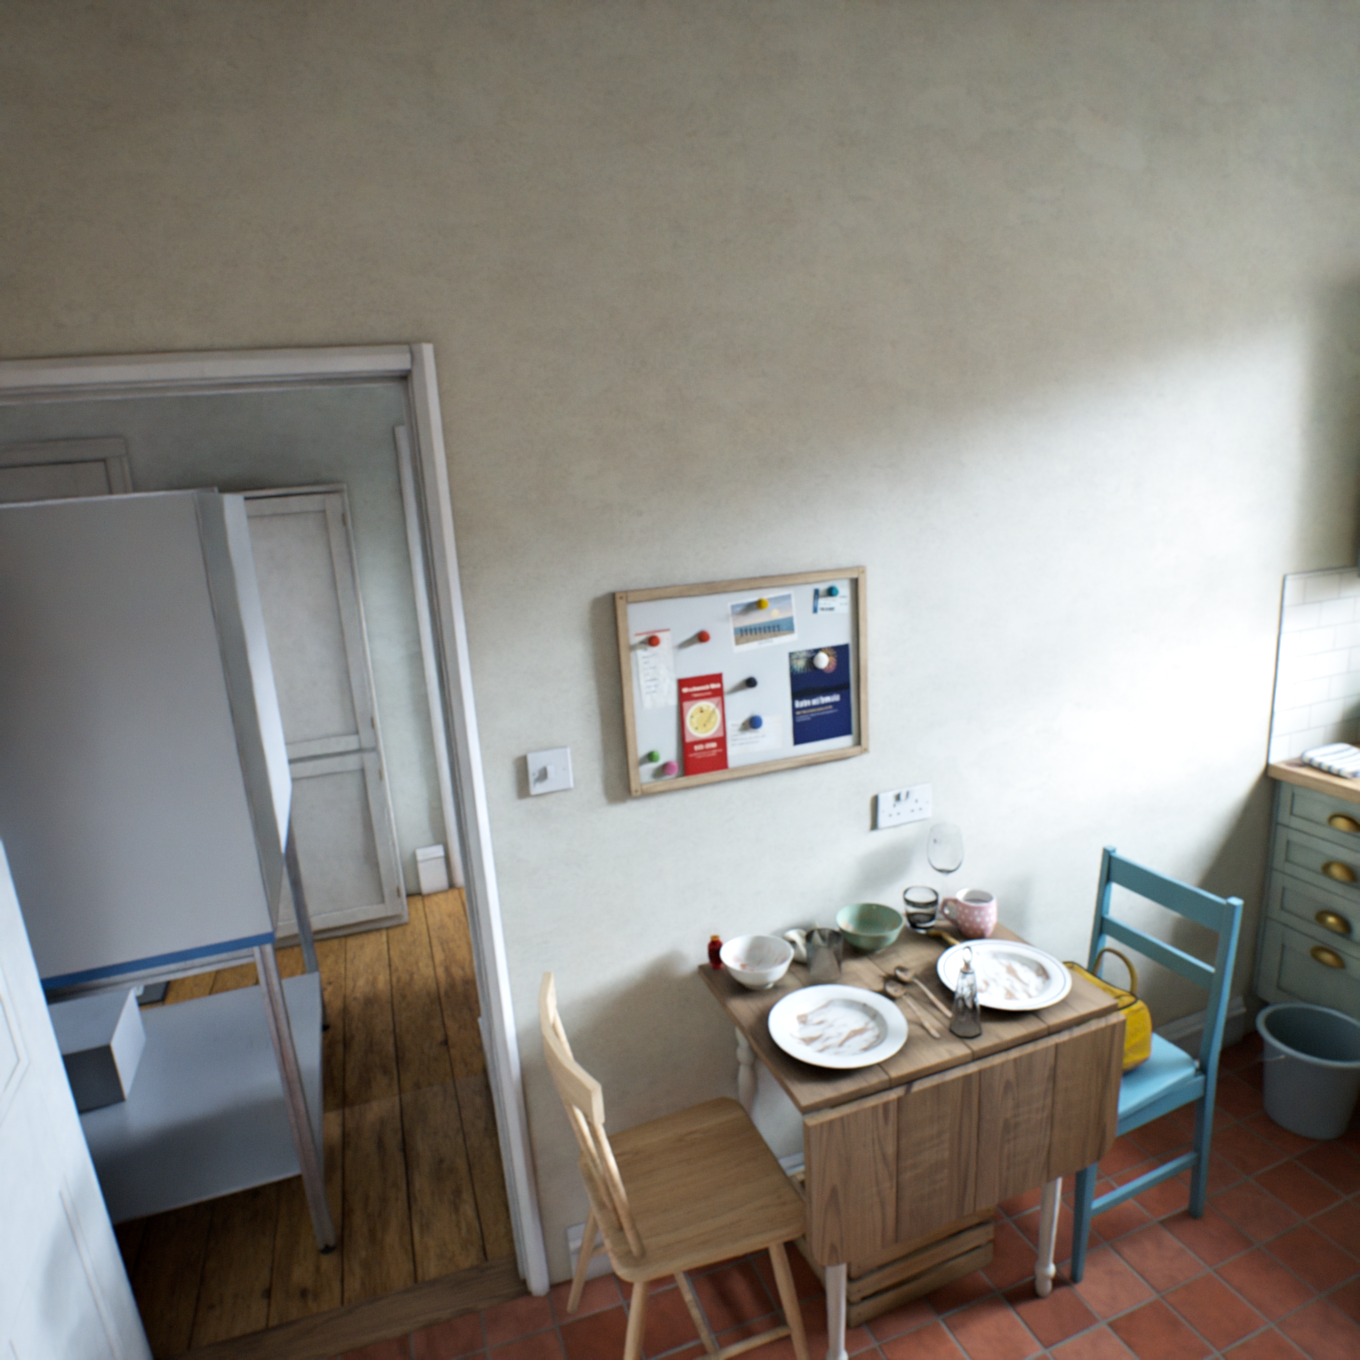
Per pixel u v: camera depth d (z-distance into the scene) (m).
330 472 3.624
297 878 2.932
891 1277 1.865
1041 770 2.195
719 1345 1.840
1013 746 2.150
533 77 1.506
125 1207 2.000
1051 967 1.808
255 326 1.442
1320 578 2.398
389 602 3.804
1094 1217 2.087
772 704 1.892
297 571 3.389
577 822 1.808
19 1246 1.261
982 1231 1.945
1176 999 2.550
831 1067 1.585
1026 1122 1.656
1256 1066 2.554
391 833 3.722
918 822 2.098
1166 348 2.074
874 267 1.786
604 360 1.644
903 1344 1.811
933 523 1.950
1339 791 2.286
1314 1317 1.772
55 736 1.693
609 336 1.638
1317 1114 2.222
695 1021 1.998
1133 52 1.890
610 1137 1.861
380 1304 1.978
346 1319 1.942
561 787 1.772
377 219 1.471
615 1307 1.946
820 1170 1.505
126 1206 2.003
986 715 2.103
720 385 1.728
